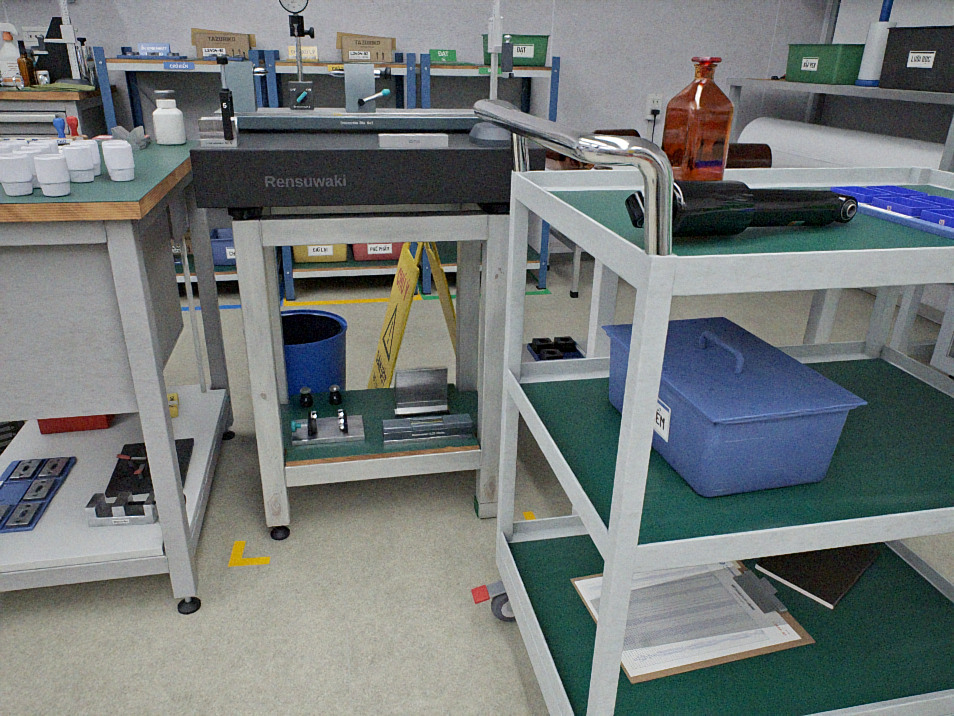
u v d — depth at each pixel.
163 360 1.398
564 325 2.872
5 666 1.248
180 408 1.808
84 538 1.326
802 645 1.107
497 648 1.309
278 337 1.682
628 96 3.490
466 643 1.319
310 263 3.120
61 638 1.309
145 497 1.450
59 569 1.278
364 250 3.150
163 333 1.412
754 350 1.021
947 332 2.337
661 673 1.048
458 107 3.348
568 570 1.256
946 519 0.845
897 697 1.020
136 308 1.123
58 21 2.717
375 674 1.249
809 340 1.420
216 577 1.468
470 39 3.241
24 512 1.385
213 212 3.312
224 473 1.826
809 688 1.032
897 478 0.945
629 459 0.712
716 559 0.794
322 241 1.335
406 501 1.729
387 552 1.553
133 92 3.041
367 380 2.357
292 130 1.500
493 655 1.294
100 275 1.133
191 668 1.252
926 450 1.015
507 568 1.277
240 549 1.550
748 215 0.790
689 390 0.895
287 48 3.104
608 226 0.858
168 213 1.562
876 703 1.010
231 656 1.279
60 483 1.483
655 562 0.777
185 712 1.170
